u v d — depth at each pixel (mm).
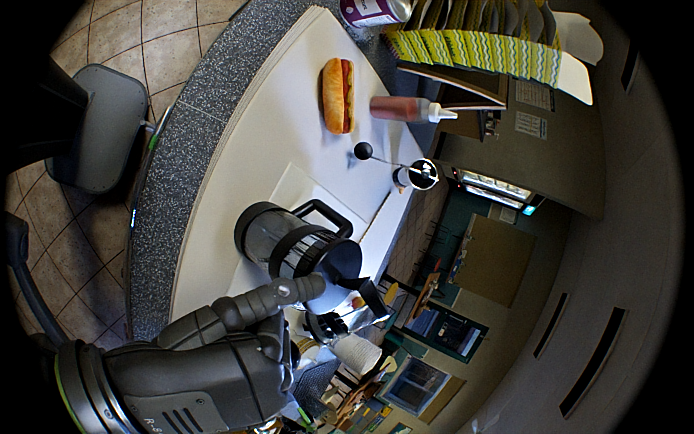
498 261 3924
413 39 385
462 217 4559
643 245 561
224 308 82
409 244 3743
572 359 1235
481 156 2951
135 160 673
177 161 232
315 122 384
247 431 425
